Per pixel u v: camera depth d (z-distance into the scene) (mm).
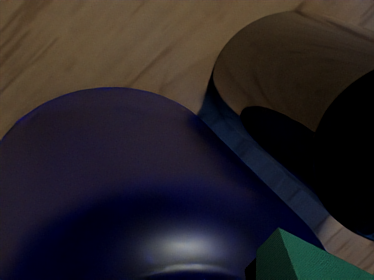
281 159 114
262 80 123
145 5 142
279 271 64
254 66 128
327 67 108
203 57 146
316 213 155
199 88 147
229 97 136
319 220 156
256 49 132
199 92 147
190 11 143
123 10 142
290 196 154
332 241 157
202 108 148
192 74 146
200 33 144
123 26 142
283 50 123
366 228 104
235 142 150
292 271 62
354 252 158
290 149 108
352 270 70
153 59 144
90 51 143
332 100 101
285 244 67
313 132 101
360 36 116
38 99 143
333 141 101
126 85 145
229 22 145
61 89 144
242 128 133
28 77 142
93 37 142
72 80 143
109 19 142
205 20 144
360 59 105
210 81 147
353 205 103
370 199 103
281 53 123
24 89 143
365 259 159
